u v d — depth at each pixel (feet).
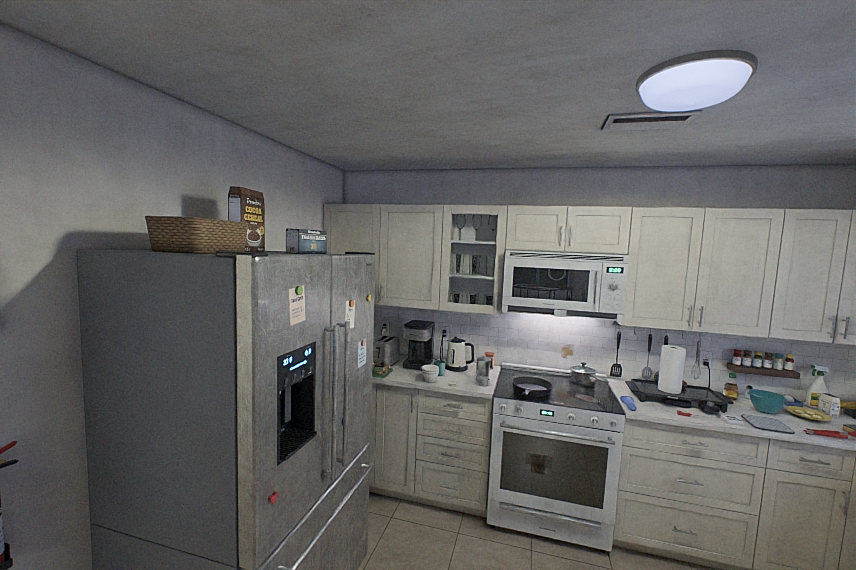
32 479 4.239
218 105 5.814
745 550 6.983
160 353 4.149
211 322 3.933
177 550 4.341
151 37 3.910
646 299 7.916
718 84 3.881
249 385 3.876
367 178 10.386
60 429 4.465
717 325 7.601
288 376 4.375
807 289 7.187
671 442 7.174
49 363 4.320
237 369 3.931
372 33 3.666
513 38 3.651
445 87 4.824
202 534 4.215
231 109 5.969
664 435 7.195
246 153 7.007
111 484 4.522
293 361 4.450
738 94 4.672
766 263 7.300
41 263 4.190
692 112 5.231
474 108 5.498
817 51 3.656
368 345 6.538
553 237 8.289
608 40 3.618
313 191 9.182
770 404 7.341
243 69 4.554
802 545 6.762
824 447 6.532
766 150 6.964
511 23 3.412
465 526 8.214
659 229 7.744
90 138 4.566
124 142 4.942
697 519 7.171
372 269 6.490
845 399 8.004
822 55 3.723
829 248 7.047
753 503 6.884
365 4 3.230
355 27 3.577
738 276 7.458
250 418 3.908
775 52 3.704
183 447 4.179
